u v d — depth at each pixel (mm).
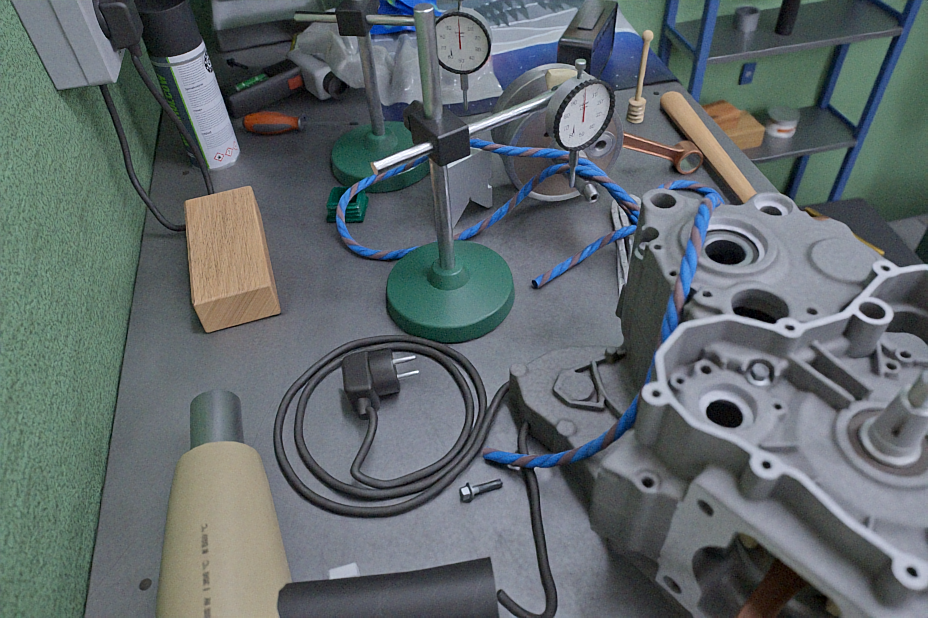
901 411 317
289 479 511
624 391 512
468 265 631
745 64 1517
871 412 355
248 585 390
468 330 594
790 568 359
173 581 392
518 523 483
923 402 309
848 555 298
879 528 316
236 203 693
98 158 658
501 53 968
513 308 627
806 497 305
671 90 878
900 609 284
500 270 631
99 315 588
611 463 365
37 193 518
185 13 688
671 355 372
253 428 551
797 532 310
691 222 444
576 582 452
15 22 536
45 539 435
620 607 440
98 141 666
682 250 429
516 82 669
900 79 1655
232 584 386
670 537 377
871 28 1352
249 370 593
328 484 507
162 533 492
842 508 323
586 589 449
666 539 382
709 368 385
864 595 289
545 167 679
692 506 344
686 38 1360
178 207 761
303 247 702
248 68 981
